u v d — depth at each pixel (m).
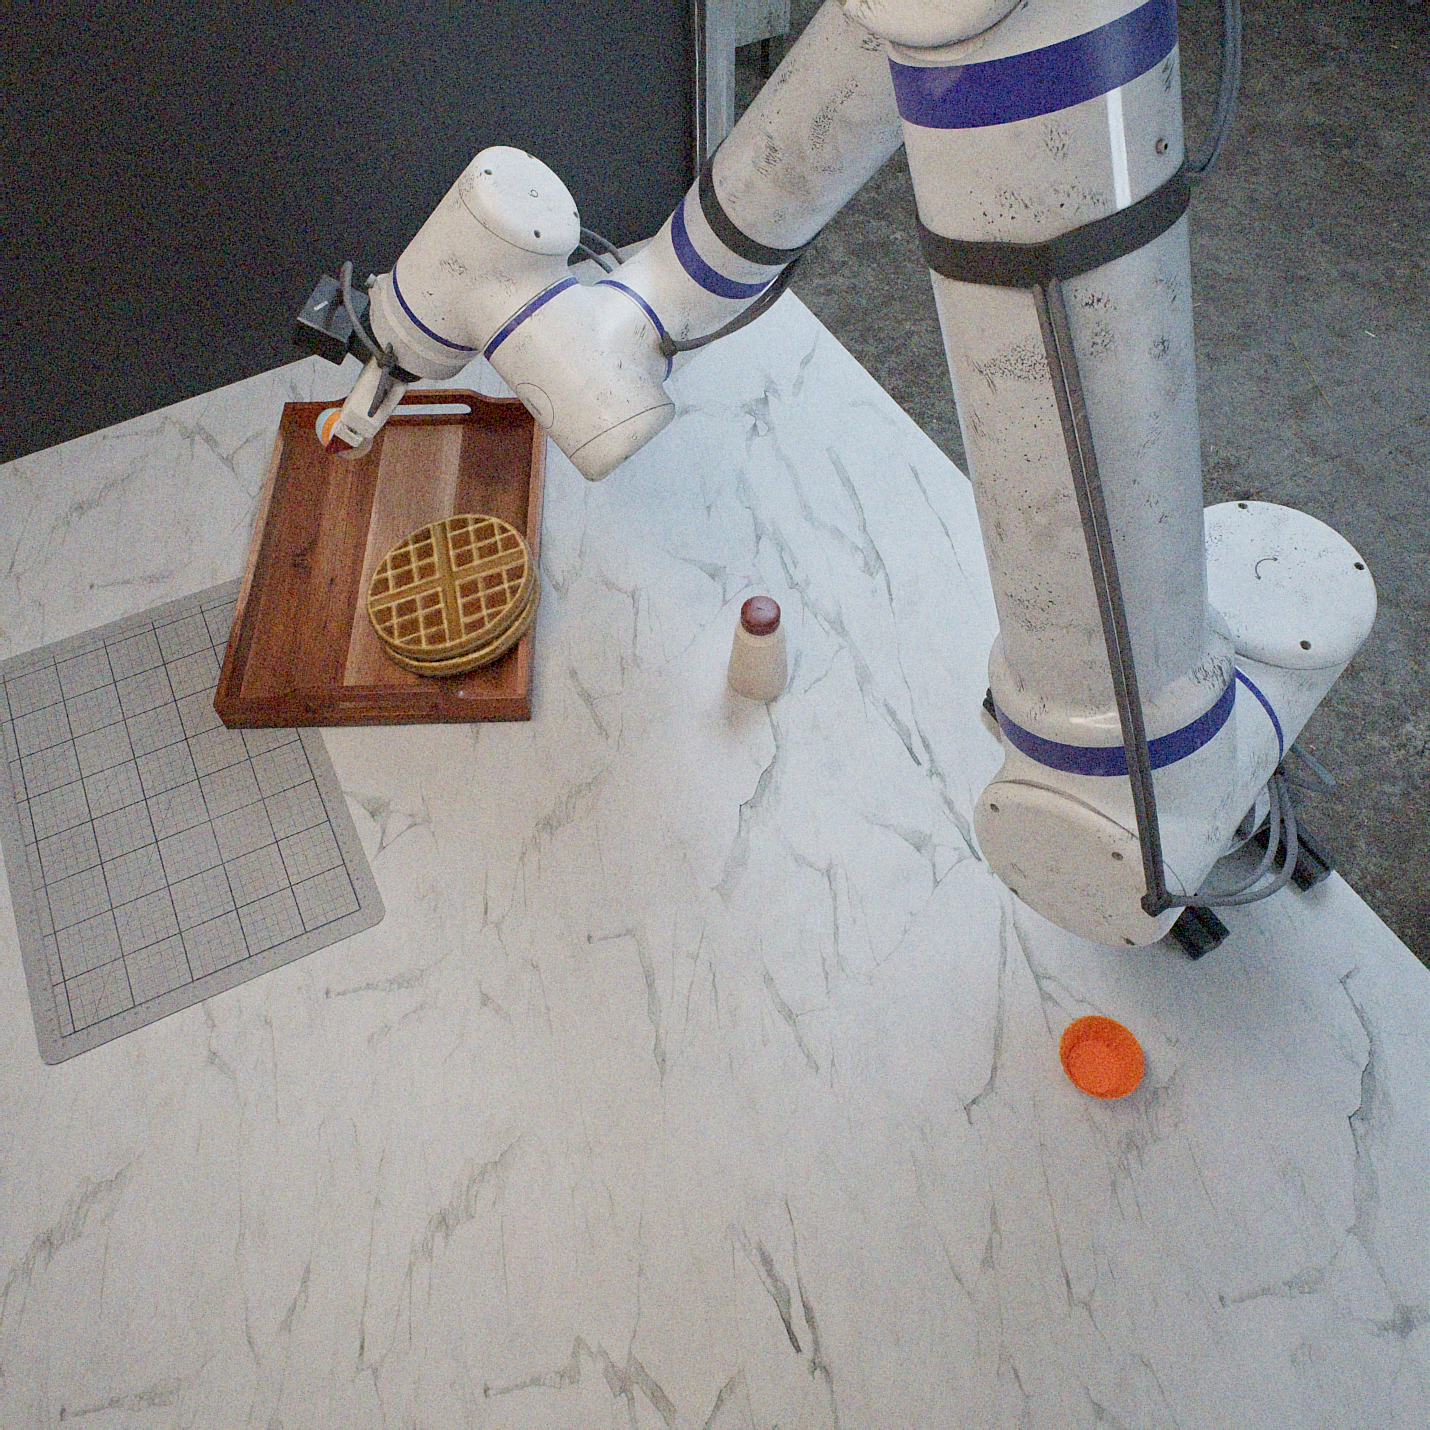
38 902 1.089
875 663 1.241
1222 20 0.638
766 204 0.881
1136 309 0.590
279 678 1.214
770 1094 0.996
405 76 1.309
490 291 0.957
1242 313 2.761
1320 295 2.797
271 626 1.251
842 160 0.822
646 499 1.368
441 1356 0.889
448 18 1.287
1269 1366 0.886
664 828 1.134
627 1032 1.025
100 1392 0.876
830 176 0.839
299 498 1.352
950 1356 0.890
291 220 1.362
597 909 1.088
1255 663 0.860
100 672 1.231
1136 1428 0.864
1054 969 1.057
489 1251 0.929
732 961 1.061
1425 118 3.207
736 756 1.178
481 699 1.165
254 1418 0.867
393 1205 0.948
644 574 1.307
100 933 1.072
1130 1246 0.932
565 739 1.189
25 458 1.403
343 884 1.099
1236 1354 0.891
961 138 0.549
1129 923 0.837
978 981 1.051
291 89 1.258
